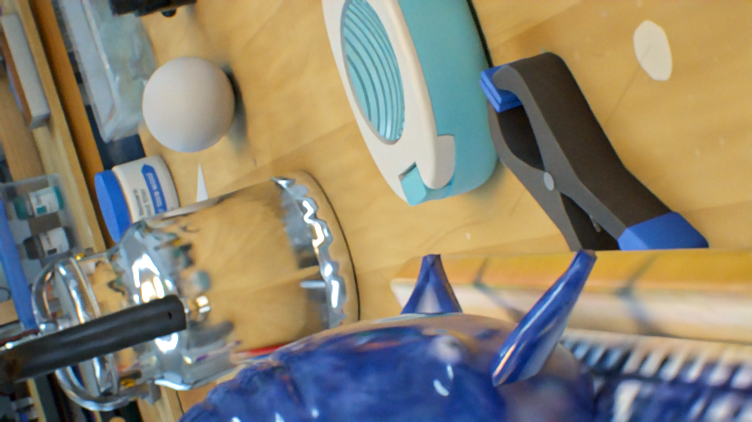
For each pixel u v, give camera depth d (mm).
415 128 552
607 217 462
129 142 4621
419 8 543
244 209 804
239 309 782
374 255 764
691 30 419
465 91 545
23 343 708
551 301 141
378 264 762
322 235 800
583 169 476
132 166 1232
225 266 781
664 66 438
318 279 798
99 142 4589
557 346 154
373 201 739
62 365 708
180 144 922
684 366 137
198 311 719
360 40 597
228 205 808
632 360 147
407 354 146
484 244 615
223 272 780
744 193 418
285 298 792
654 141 456
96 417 3689
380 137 597
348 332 153
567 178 480
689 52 423
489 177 588
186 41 1028
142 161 1239
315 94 777
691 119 433
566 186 483
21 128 2702
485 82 517
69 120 2361
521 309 180
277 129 871
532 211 559
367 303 803
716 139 423
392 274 745
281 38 806
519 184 562
